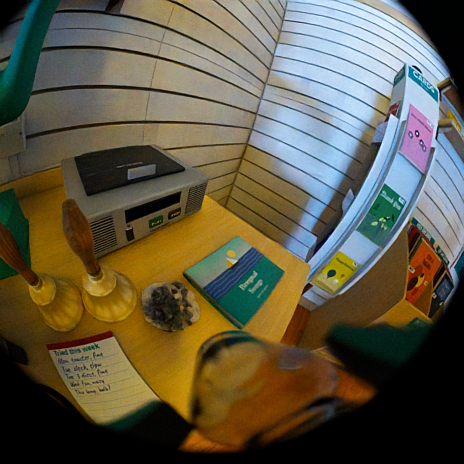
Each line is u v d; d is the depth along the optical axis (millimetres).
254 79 725
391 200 288
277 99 802
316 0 357
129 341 120
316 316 787
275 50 708
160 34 301
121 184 229
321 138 712
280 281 254
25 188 214
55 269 150
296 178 859
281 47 665
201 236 314
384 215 307
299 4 444
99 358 78
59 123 247
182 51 384
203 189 338
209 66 491
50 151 256
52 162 271
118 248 228
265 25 530
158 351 121
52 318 81
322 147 721
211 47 444
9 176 170
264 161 961
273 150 907
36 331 54
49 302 82
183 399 67
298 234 919
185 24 323
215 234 328
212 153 791
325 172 742
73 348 70
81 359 64
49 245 175
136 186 246
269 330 170
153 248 259
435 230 244
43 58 125
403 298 193
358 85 484
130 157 310
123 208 203
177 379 92
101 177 225
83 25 146
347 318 469
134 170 239
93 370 59
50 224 207
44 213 218
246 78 676
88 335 101
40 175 243
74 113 267
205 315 181
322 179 761
